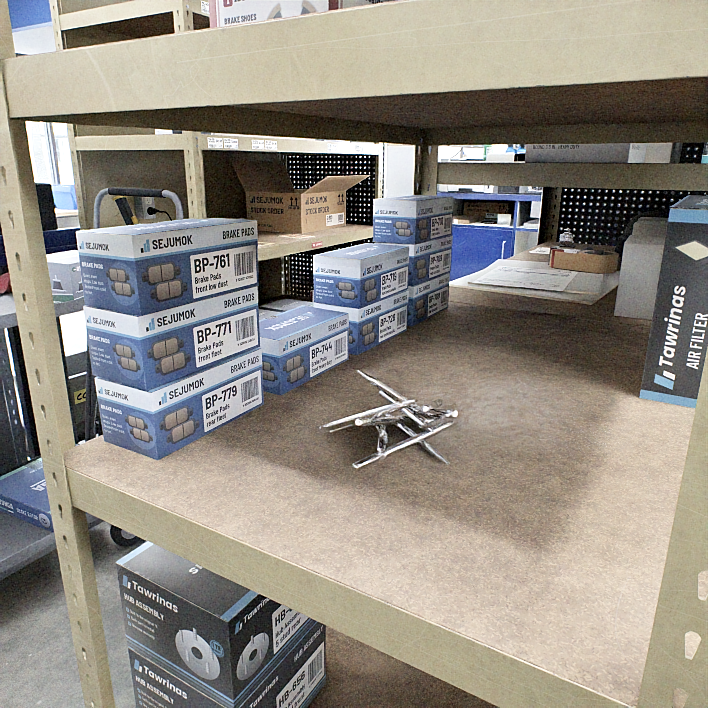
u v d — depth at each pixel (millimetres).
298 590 465
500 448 645
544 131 1127
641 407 756
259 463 611
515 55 283
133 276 558
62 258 1609
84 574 686
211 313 653
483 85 294
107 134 2206
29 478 1814
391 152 4154
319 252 3132
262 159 2966
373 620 430
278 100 358
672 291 733
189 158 1807
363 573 448
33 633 1562
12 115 498
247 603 642
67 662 1472
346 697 816
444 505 538
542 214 2239
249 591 659
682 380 752
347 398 780
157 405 602
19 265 549
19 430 2127
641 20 253
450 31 296
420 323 1145
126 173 2303
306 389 810
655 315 750
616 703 344
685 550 298
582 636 390
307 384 828
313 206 2620
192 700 692
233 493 555
